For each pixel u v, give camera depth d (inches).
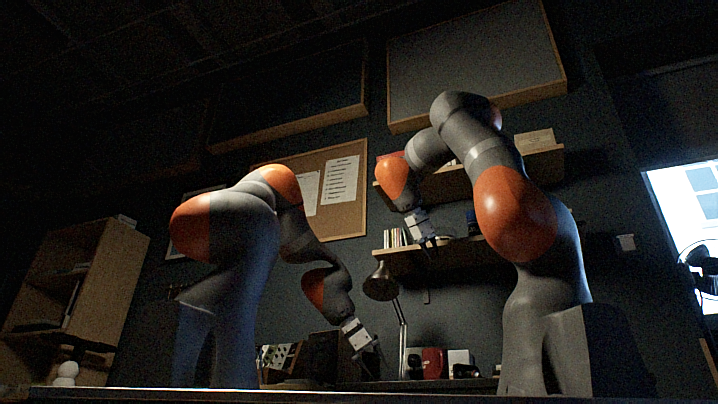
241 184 45.12
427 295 72.92
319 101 104.44
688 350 55.96
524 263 35.42
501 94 83.72
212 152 114.85
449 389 46.65
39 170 135.70
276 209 53.38
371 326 74.56
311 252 54.44
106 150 132.42
